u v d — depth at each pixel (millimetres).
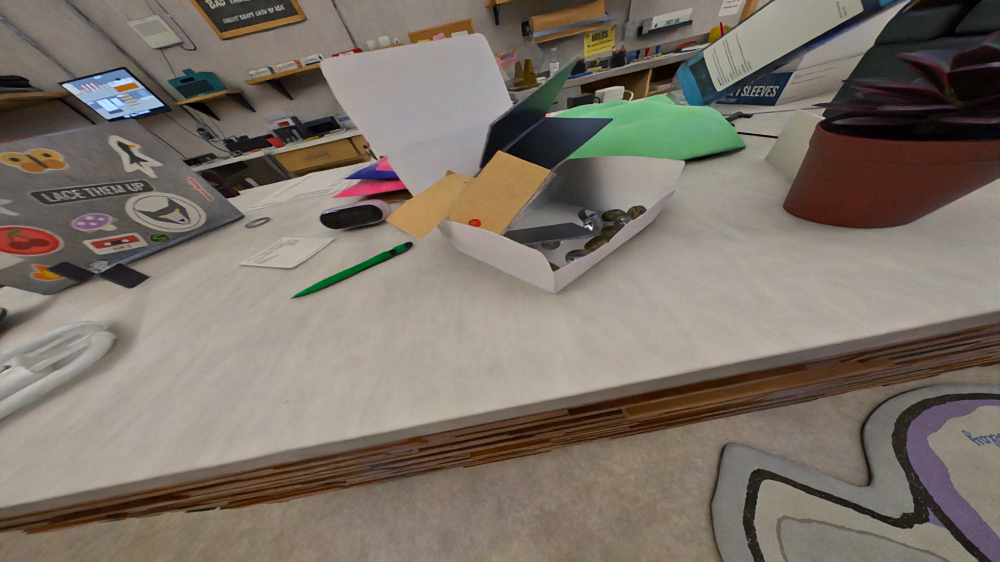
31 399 210
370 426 148
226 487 338
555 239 192
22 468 170
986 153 138
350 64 188
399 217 227
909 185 162
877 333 137
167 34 1506
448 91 231
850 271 169
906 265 165
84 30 1468
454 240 253
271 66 1698
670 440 758
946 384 732
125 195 397
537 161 230
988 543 523
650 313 173
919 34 241
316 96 1854
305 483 445
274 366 199
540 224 291
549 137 244
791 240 201
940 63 153
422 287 242
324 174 735
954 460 618
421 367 173
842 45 416
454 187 233
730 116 437
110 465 160
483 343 179
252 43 1604
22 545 861
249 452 150
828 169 184
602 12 1628
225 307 279
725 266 193
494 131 199
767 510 612
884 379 515
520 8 1658
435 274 254
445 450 394
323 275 293
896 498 590
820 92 465
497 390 151
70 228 376
